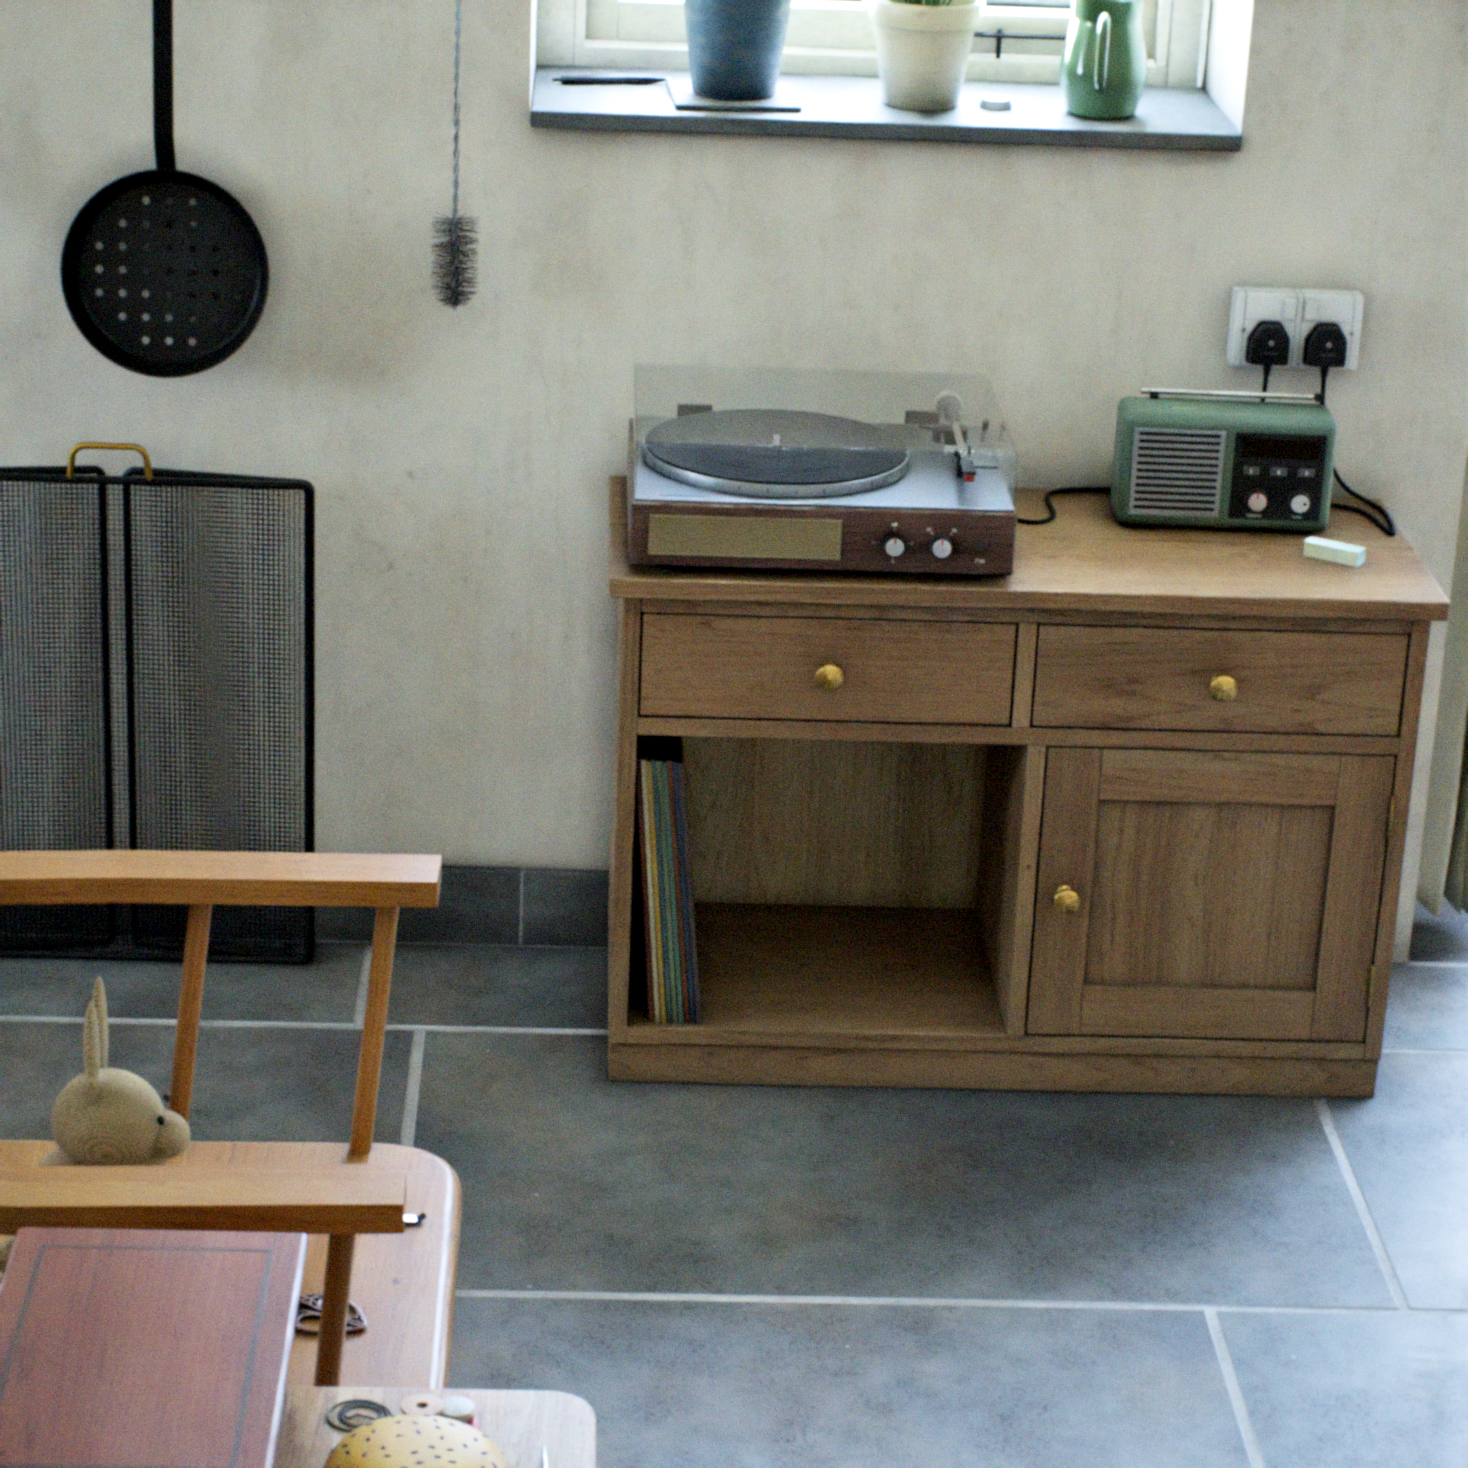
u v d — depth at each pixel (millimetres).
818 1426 3414
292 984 4283
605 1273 3669
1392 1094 4130
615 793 4033
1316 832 4005
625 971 4024
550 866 4389
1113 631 3904
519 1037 4174
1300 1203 3873
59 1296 2224
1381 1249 3789
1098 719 3940
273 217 4097
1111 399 4207
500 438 4198
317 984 4286
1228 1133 4021
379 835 4367
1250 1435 3434
